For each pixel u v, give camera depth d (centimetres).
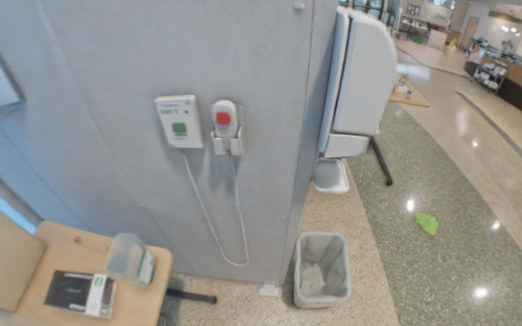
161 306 58.4
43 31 29.3
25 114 46.3
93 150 55.7
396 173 195.8
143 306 52.9
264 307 120.7
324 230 157.5
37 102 43.1
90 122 47.7
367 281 127.6
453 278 118.3
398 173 195.7
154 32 32.1
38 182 75.3
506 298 97.5
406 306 111.6
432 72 447.3
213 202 68.5
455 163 204.3
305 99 40.3
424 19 894.5
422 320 103.0
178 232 87.8
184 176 60.5
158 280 59.0
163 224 84.1
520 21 497.2
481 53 423.5
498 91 388.0
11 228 48.2
